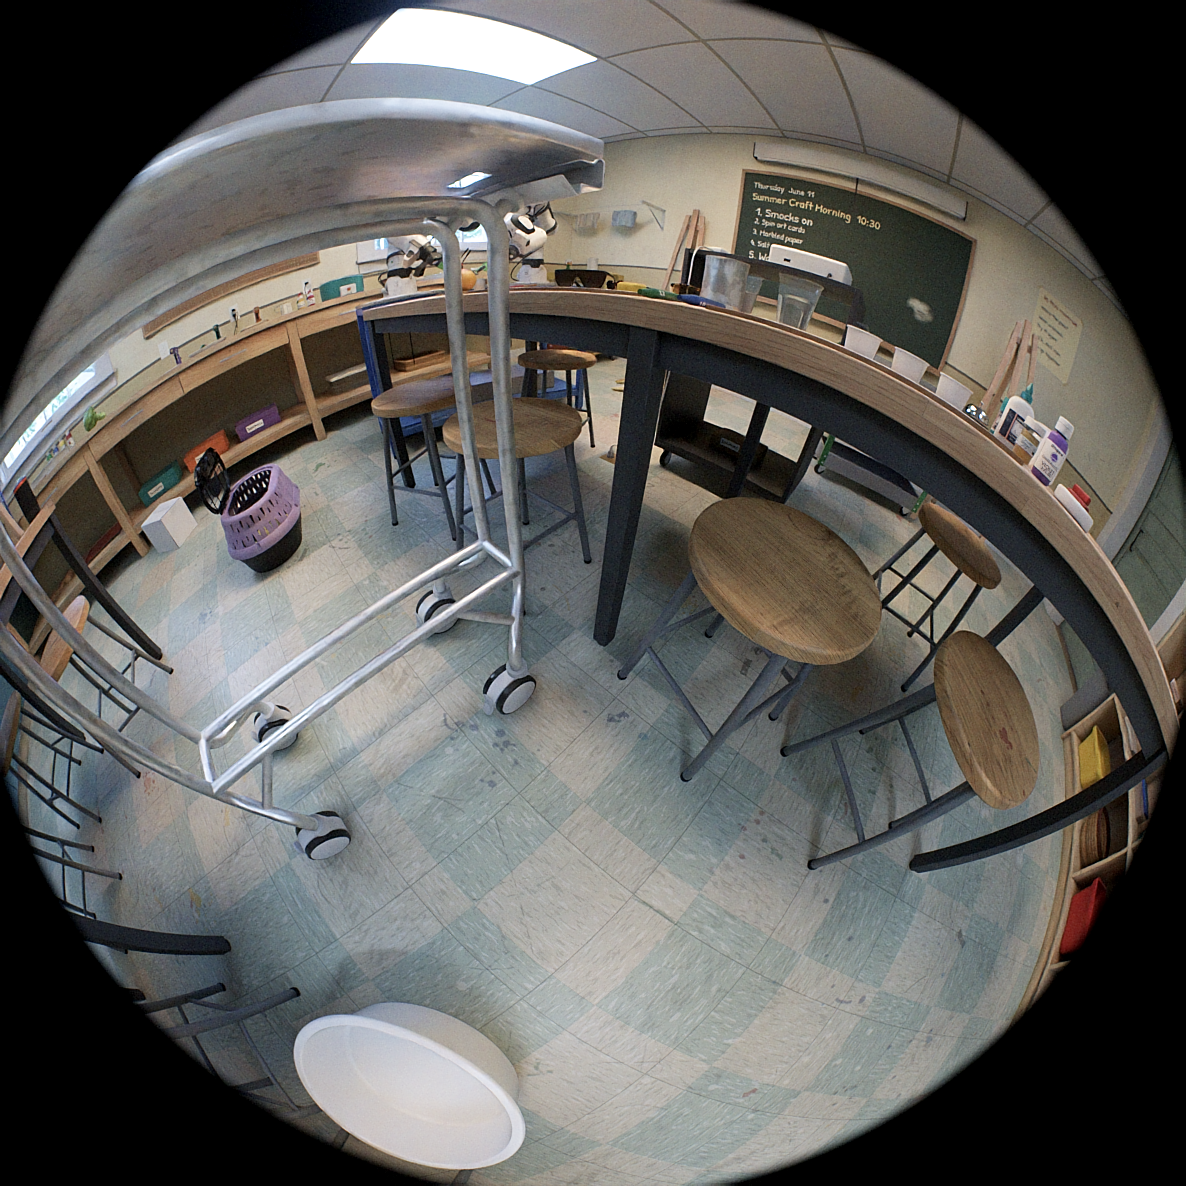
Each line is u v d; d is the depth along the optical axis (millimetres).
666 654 869
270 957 260
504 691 675
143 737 467
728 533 471
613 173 1729
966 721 266
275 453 1668
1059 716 591
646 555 1113
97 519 768
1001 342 782
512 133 117
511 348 2968
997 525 188
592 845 565
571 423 699
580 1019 318
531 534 1151
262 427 1473
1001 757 220
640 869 534
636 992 360
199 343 957
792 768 665
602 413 1957
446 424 688
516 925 448
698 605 984
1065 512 108
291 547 1013
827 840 541
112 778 315
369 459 1516
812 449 1166
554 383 1903
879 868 467
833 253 1306
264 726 539
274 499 893
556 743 705
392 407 790
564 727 730
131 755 163
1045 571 151
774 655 411
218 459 828
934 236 675
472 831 565
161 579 898
